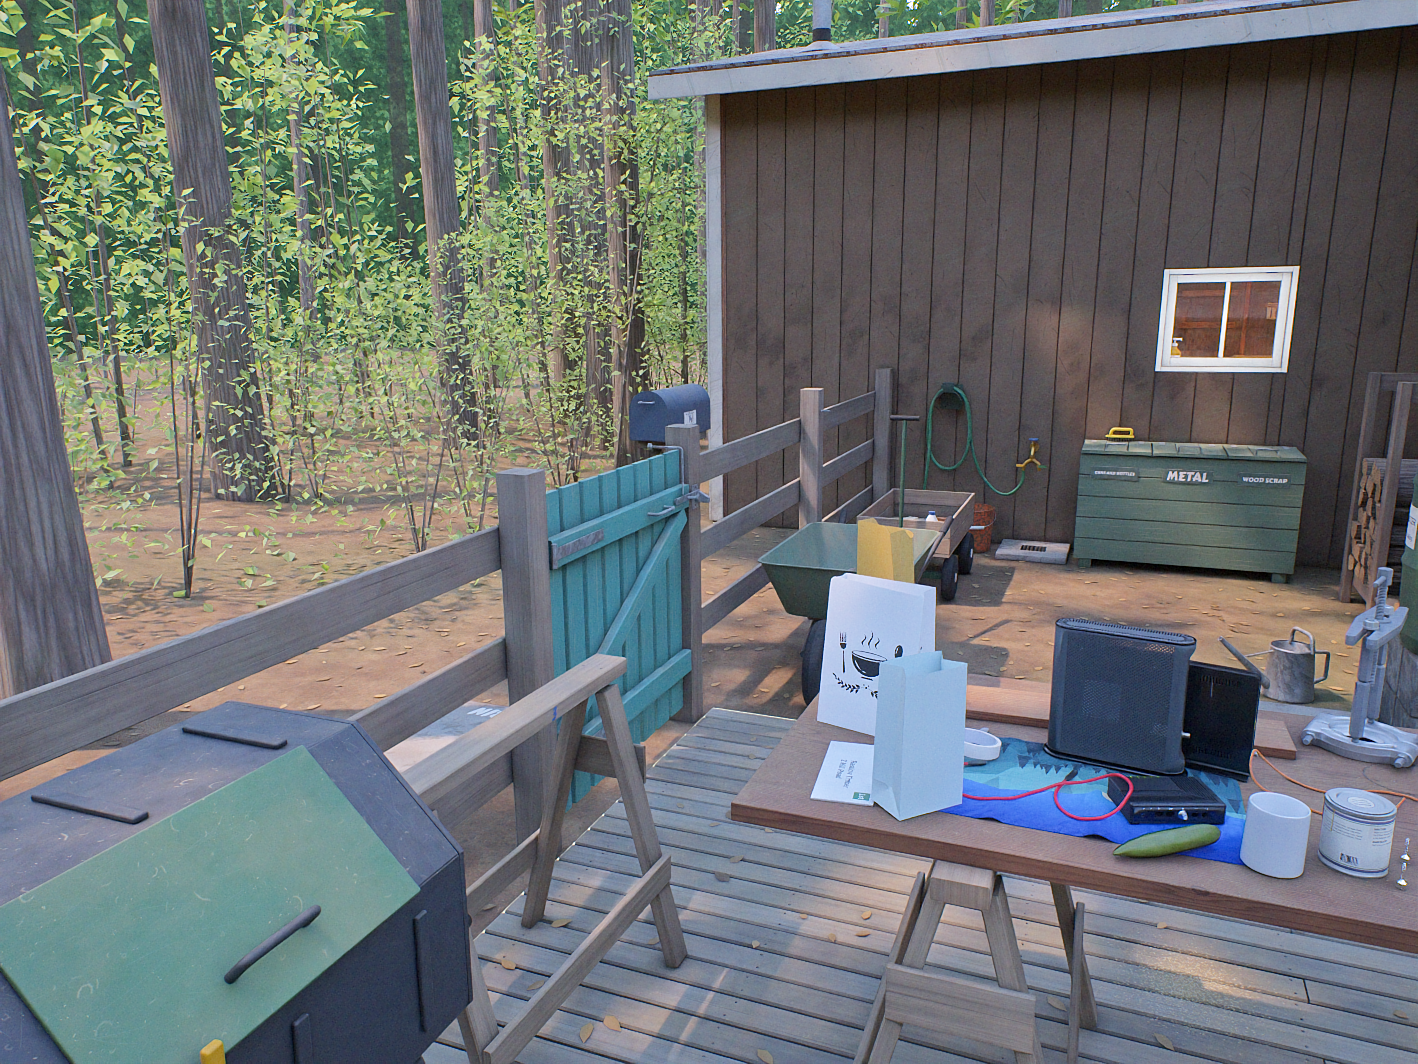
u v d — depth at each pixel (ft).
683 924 8.848
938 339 22.016
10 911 3.118
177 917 3.427
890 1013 5.528
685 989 8.020
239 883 3.644
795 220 22.629
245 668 6.627
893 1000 5.505
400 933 4.079
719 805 10.943
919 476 22.797
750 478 24.327
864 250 22.205
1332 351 19.380
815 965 8.294
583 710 8.271
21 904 3.149
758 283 23.245
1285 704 13.166
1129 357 20.692
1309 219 19.078
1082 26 18.927
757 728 12.882
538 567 9.245
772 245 22.940
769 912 9.011
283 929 3.504
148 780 3.982
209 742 4.319
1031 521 22.093
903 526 17.863
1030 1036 5.263
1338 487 19.836
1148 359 20.570
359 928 3.838
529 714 7.172
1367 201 18.698
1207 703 5.932
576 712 8.156
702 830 10.407
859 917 8.929
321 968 3.641
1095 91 19.933
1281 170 19.080
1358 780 5.859
